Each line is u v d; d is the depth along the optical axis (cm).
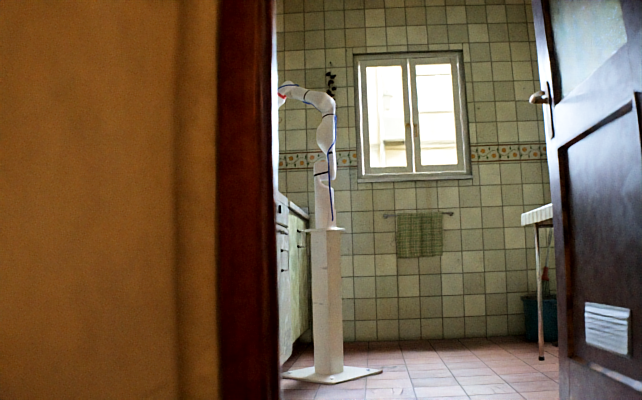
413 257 398.7
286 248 304.7
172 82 103.3
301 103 426.0
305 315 387.9
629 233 131.7
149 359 86.8
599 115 145.3
